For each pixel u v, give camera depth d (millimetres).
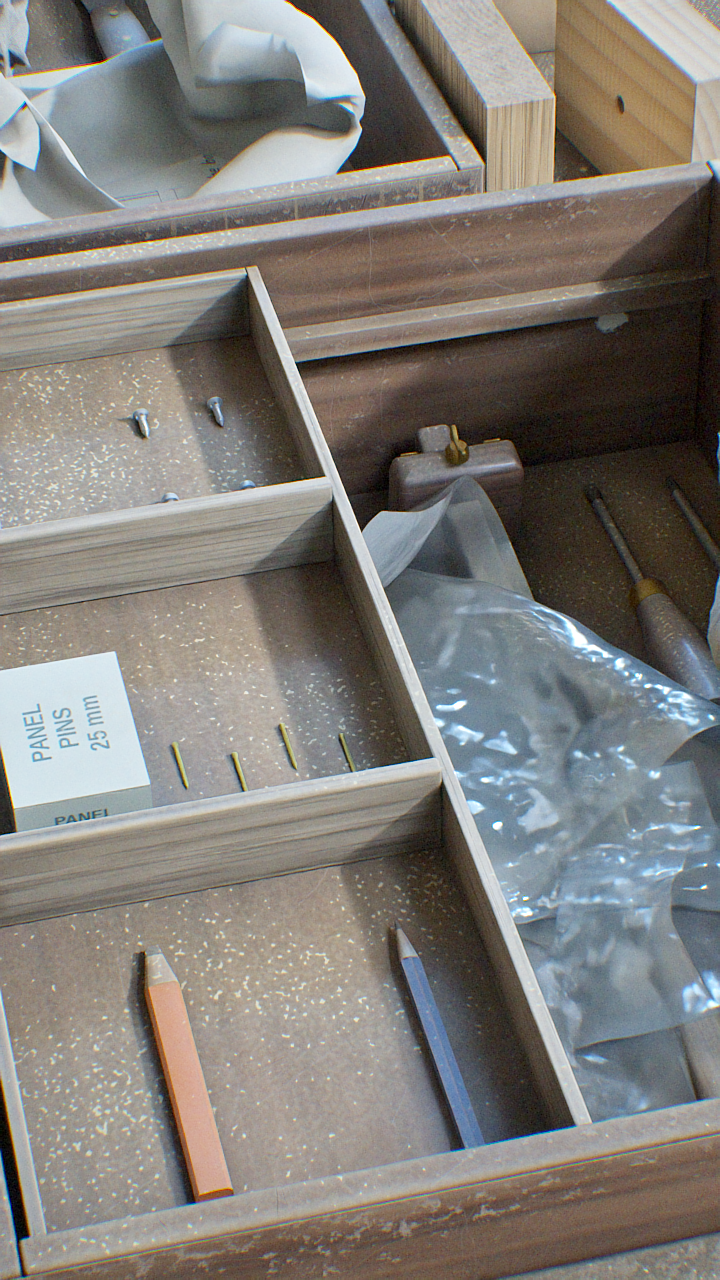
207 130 1605
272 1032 1009
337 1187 896
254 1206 890
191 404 1306
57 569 1182
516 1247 924
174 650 1171
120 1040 1007
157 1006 1010
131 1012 1017
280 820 1049
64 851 1033
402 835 1070
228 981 1028
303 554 1208
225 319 1340
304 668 1161
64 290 1318
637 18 1599
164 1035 1000
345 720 1136
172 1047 995
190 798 1103
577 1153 904
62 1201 952
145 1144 971
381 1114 979
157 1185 957
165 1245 881
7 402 1310
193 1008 1018
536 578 1381
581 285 1385
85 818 1060
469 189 1435
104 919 1053
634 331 1413
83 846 1034
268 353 1303
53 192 1497
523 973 981
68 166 1482
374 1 1564
